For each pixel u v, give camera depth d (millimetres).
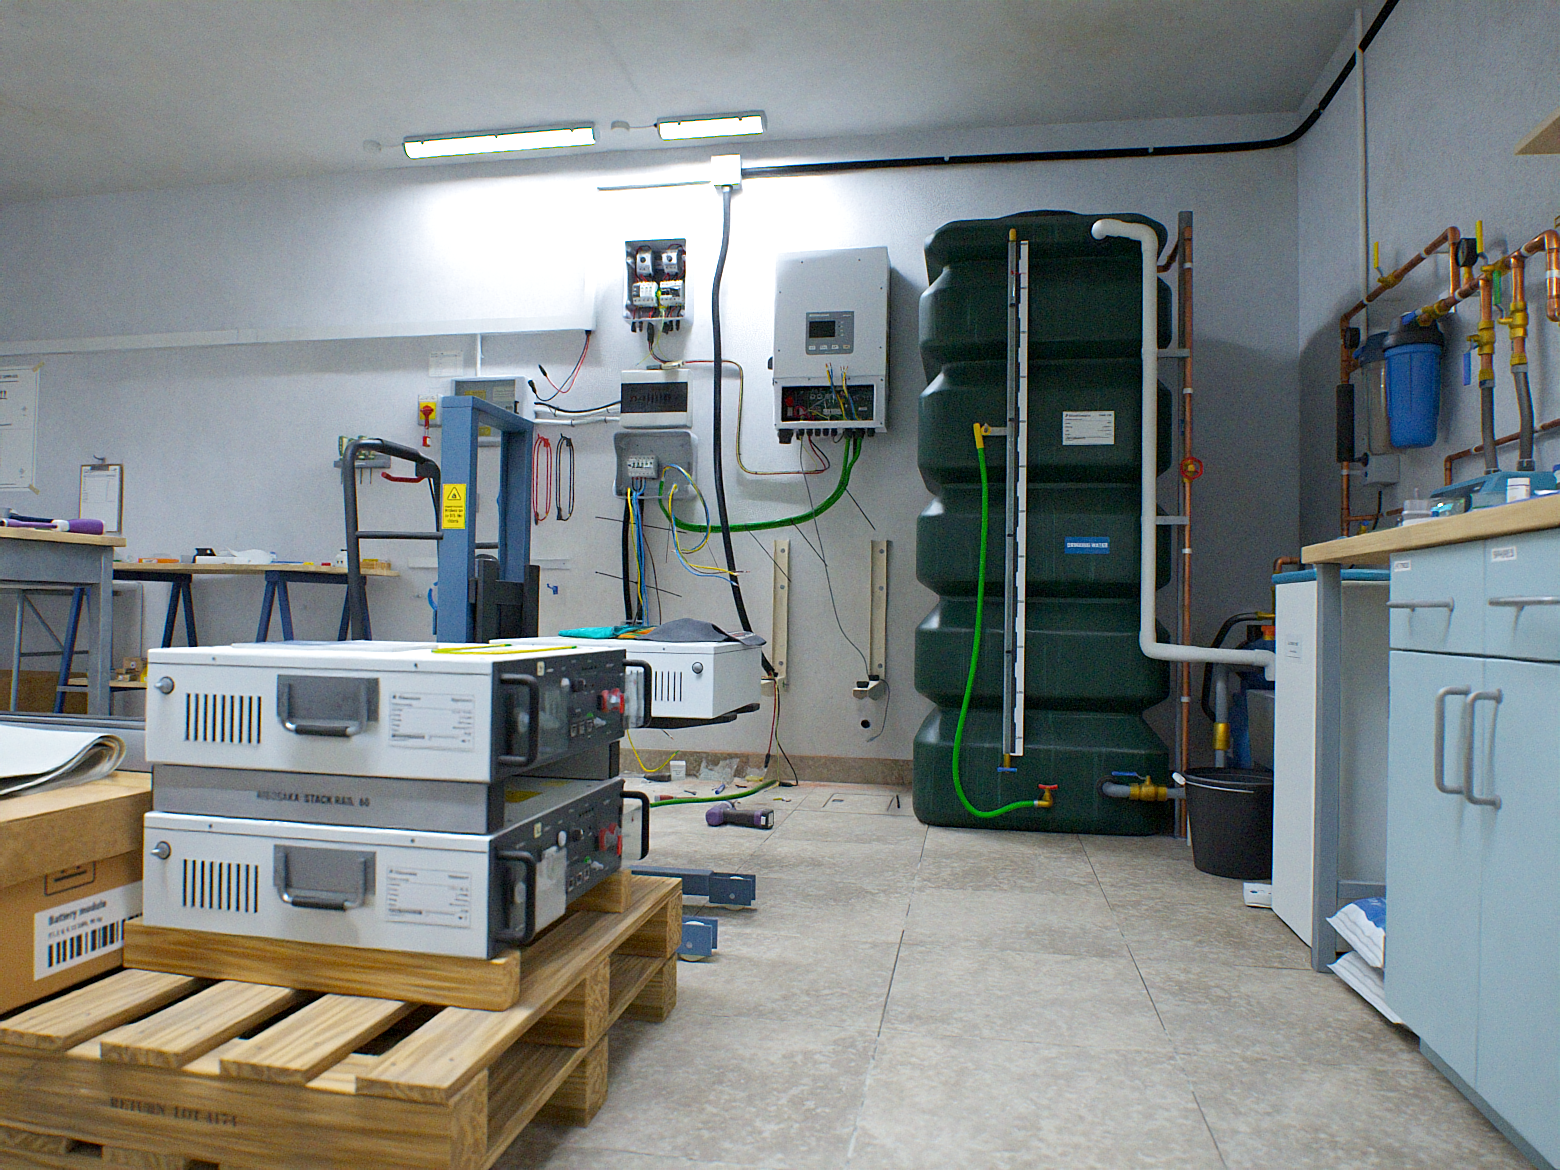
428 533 2122
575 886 1345
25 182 4667
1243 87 3690
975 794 3220
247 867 1203
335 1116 986
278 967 1201
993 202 4054
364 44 3506
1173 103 3826
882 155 4138
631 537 4289
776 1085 1458
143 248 4756
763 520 4190
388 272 4521
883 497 4105
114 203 4793
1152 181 3947
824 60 3586
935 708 3714
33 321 4860
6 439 4869
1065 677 3180
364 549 4508
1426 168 2715
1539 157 2146
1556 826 1119
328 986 1187
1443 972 1387
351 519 2117
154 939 1236
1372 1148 1287
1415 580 1509
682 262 4243
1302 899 2105
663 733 4244
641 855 1553
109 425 4765
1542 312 2140
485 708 1154
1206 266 3904
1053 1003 1784
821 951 2047
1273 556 3837
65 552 1893
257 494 4612
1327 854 1948
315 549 4552
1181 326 3178
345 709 1183
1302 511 3788
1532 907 1164
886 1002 1786
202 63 3626
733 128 3991
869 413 3987
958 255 3322
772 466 4189
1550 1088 1112
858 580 4115
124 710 4713
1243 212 3884
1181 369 3175
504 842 1179
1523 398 2053
